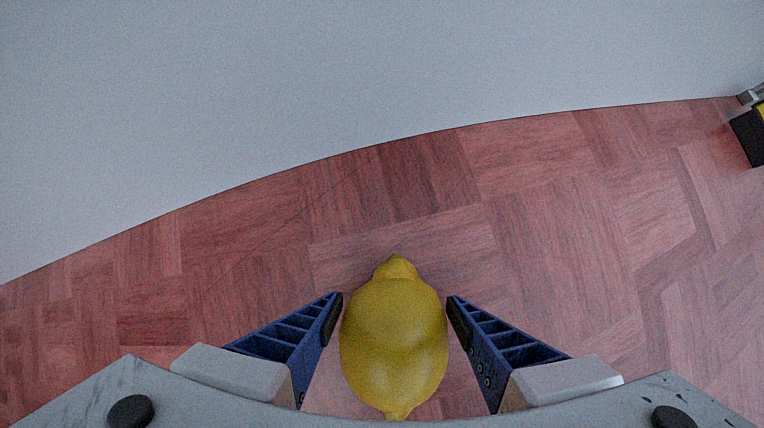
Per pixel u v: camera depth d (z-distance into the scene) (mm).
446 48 78
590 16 61
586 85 110
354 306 88
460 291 121
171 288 132
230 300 128
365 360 74
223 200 144
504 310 116
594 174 129
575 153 133
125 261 141
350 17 59
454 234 128
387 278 95
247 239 136
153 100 60
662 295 103
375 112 112
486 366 56
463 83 101
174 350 121
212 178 125
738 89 119
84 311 133
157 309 129
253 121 93
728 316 88
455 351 113
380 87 95
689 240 109
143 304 131
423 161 139
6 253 94
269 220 138
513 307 116
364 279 126
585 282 114
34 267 144
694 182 118
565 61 89
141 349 122
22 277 152
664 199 119
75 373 118
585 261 117
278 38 59
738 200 108
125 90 51
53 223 93
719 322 89
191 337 123
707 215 110
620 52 80
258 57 64
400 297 85
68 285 141
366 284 98
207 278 132
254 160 123
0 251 88
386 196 135
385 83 93
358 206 135
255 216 139
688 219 112
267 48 62
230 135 96
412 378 71
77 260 147
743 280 92
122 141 69
